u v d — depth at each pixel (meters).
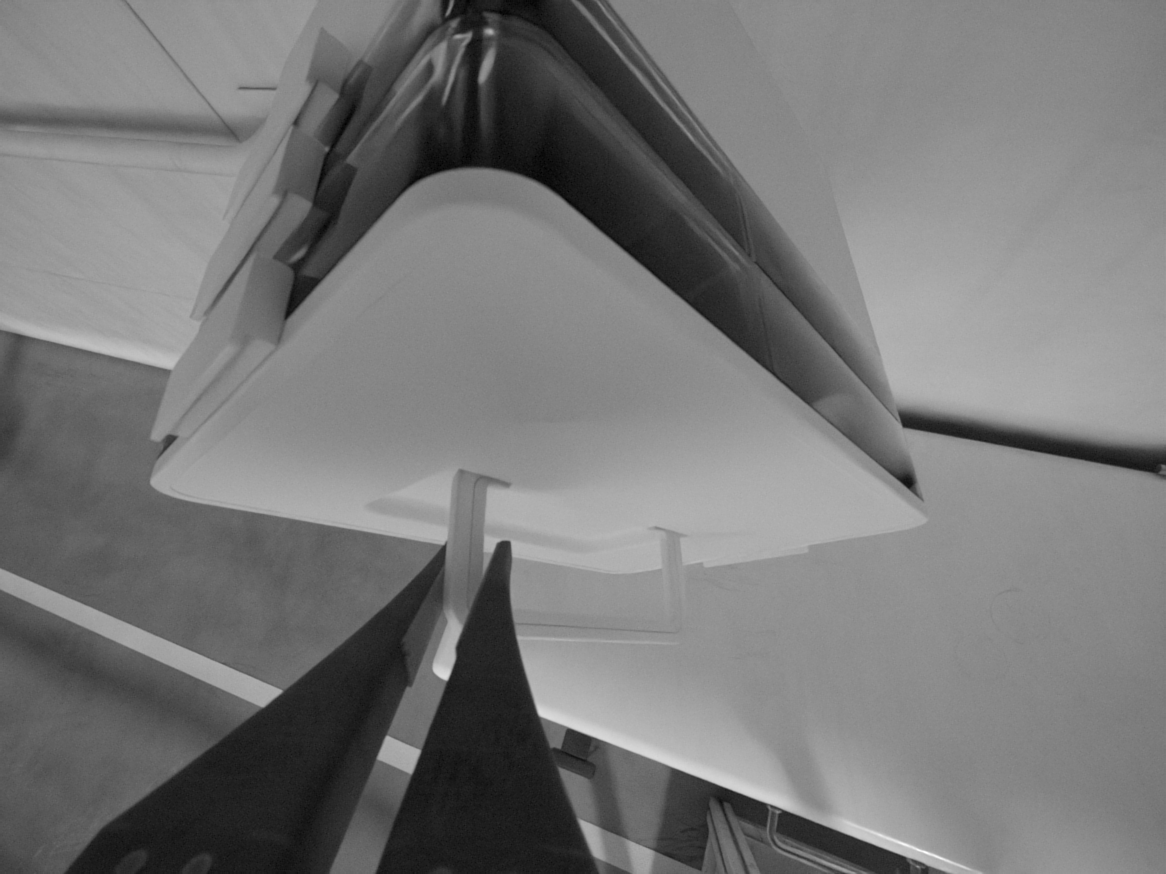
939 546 0.645
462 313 0.100
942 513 0.660
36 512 1.692
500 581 0.163
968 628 0.605
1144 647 0.570
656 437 0.156
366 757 0.119
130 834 0.092
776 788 0.576
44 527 1.662
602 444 0.160
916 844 0.537
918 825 0.542
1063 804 0.530
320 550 1.461
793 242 0.205
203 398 0.131
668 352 0.114
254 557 1.488
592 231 0.089
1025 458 0.669
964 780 0.551
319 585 1.419
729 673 0.629
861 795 0.560
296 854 0.093
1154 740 0.537
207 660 1.386
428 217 0.079
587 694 0.646
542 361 0.116
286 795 0.098
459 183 0.079
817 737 0.588
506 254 0.086
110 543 1.593
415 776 0.102
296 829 0.094
